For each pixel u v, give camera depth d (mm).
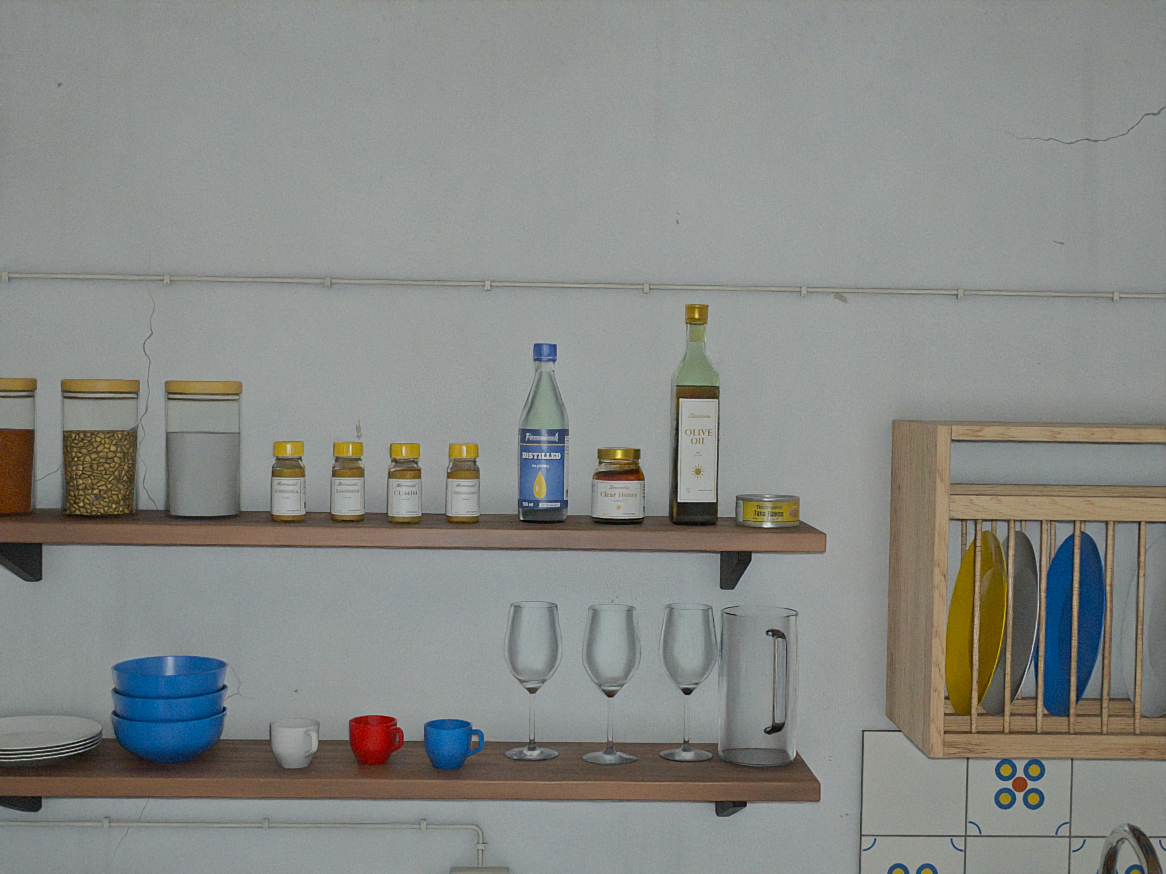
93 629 2217
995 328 2243
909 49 2223
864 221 2230
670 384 2230
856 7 2218
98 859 2230
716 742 2253
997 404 2247
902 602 2163
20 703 2218
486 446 2225
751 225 2225
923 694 2042
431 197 2209
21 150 2187
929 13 2222
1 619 2212
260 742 2208
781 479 2241
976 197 2234
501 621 2236
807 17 2216
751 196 2224
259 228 2202
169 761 2074
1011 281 2241
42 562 2211
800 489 2243
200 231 2200
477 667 2237
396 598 2230
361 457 2220
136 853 2232
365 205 2206
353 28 2196
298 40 2194
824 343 2235
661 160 2217
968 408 2246
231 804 2233
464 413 2222
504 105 2207
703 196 2221
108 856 2231
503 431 2225
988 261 2239
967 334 2242
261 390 2211
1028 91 2231
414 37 2199
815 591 2249
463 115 2206
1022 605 2124
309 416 2215
